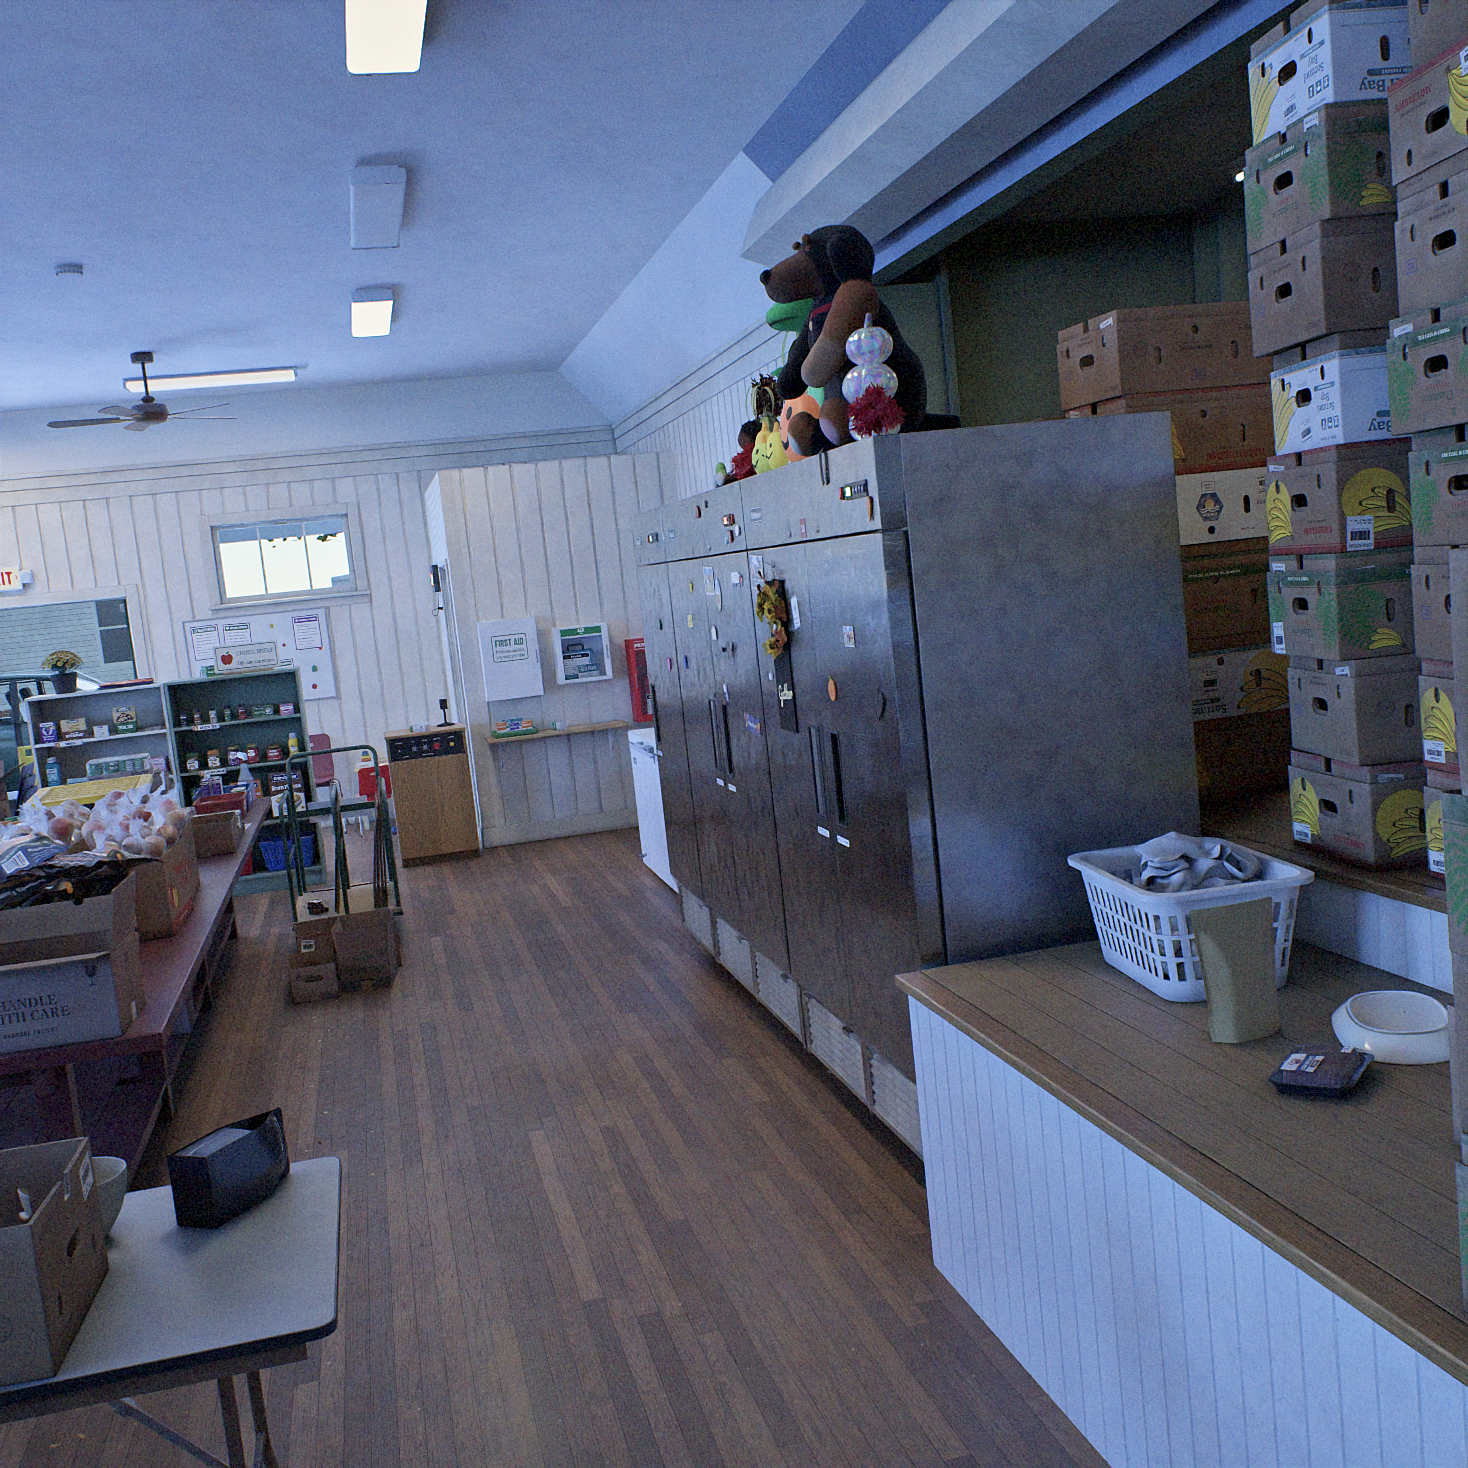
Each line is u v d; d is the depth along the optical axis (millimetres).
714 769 6143
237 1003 7426
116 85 5262
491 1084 5793
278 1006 7286
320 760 12980
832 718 4478
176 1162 2786
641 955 7528
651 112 6211
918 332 7165
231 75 5283
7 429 12342
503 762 11123
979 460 3912
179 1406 3646
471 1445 3346
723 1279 4002
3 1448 3540
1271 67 3619
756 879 5677
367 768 12344
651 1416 3386
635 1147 4996
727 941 6480
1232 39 3996
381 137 6163
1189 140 6155
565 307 10358
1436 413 3174
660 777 7350
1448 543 3259
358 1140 5337
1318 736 3753
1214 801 4646
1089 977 3692
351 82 5481
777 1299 3862
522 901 9140
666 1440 3286
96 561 12577
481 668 11096
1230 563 4627
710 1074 5641
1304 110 3497
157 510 12667
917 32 5153
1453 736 3309
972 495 3916
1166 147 6230
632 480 11239
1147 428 4013
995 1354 3492
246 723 10590
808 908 5012
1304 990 3418
